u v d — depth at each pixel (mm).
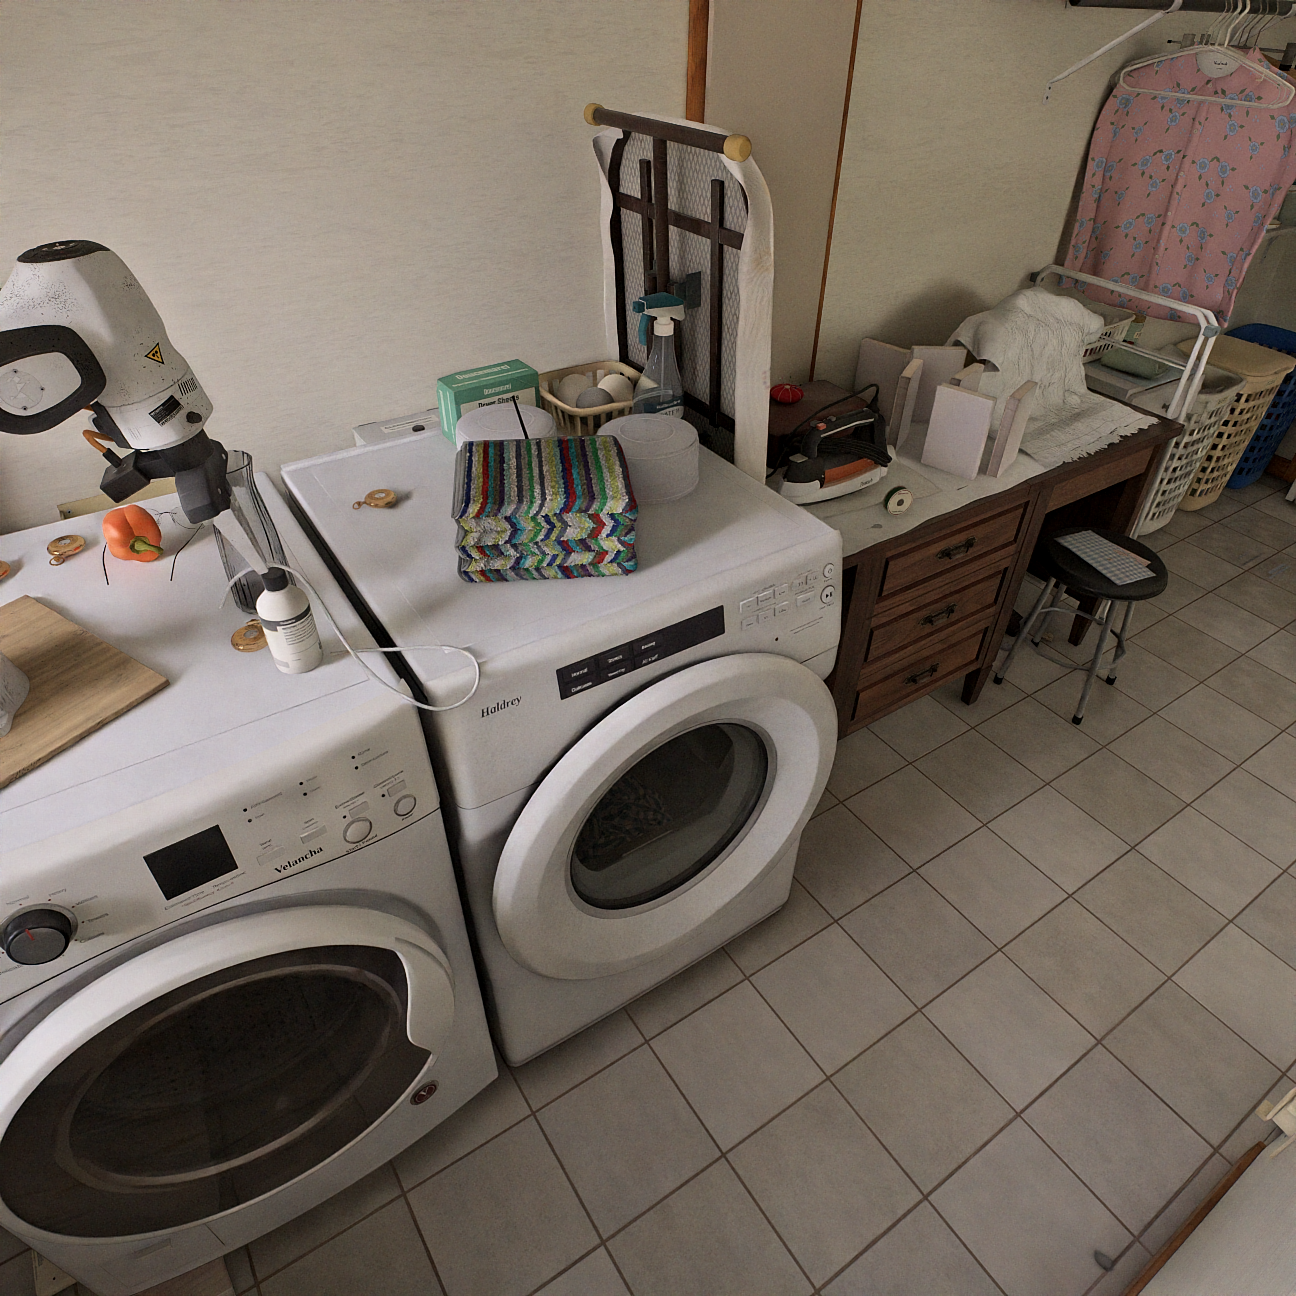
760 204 1271
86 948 876
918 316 2363
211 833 898
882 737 2359
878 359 2094
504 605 1168
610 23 1503
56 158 1184
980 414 1852
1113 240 2437
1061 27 2086
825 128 1828
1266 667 2630
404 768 1036
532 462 1220
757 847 1577
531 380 1543
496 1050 1661
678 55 1602
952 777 2247
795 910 1922
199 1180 1147
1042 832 2107
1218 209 2214
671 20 1559
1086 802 2185
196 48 1205
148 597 1159
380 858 1074
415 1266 1375
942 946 1856
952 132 2075
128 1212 1092
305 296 1469
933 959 1831
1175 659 2651
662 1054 1661
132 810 869
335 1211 1435
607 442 1276
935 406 1912
